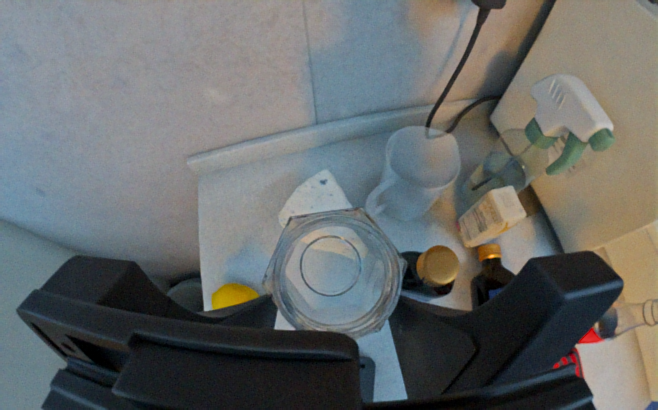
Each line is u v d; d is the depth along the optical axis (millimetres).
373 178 380
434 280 180
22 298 348
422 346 85
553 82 178
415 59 307
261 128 364
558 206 296
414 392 89
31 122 217
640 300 229
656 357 185
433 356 75
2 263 321
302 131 376
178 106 288
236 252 342
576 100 156
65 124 244
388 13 242
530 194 348
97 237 517
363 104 367
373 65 306
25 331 329
